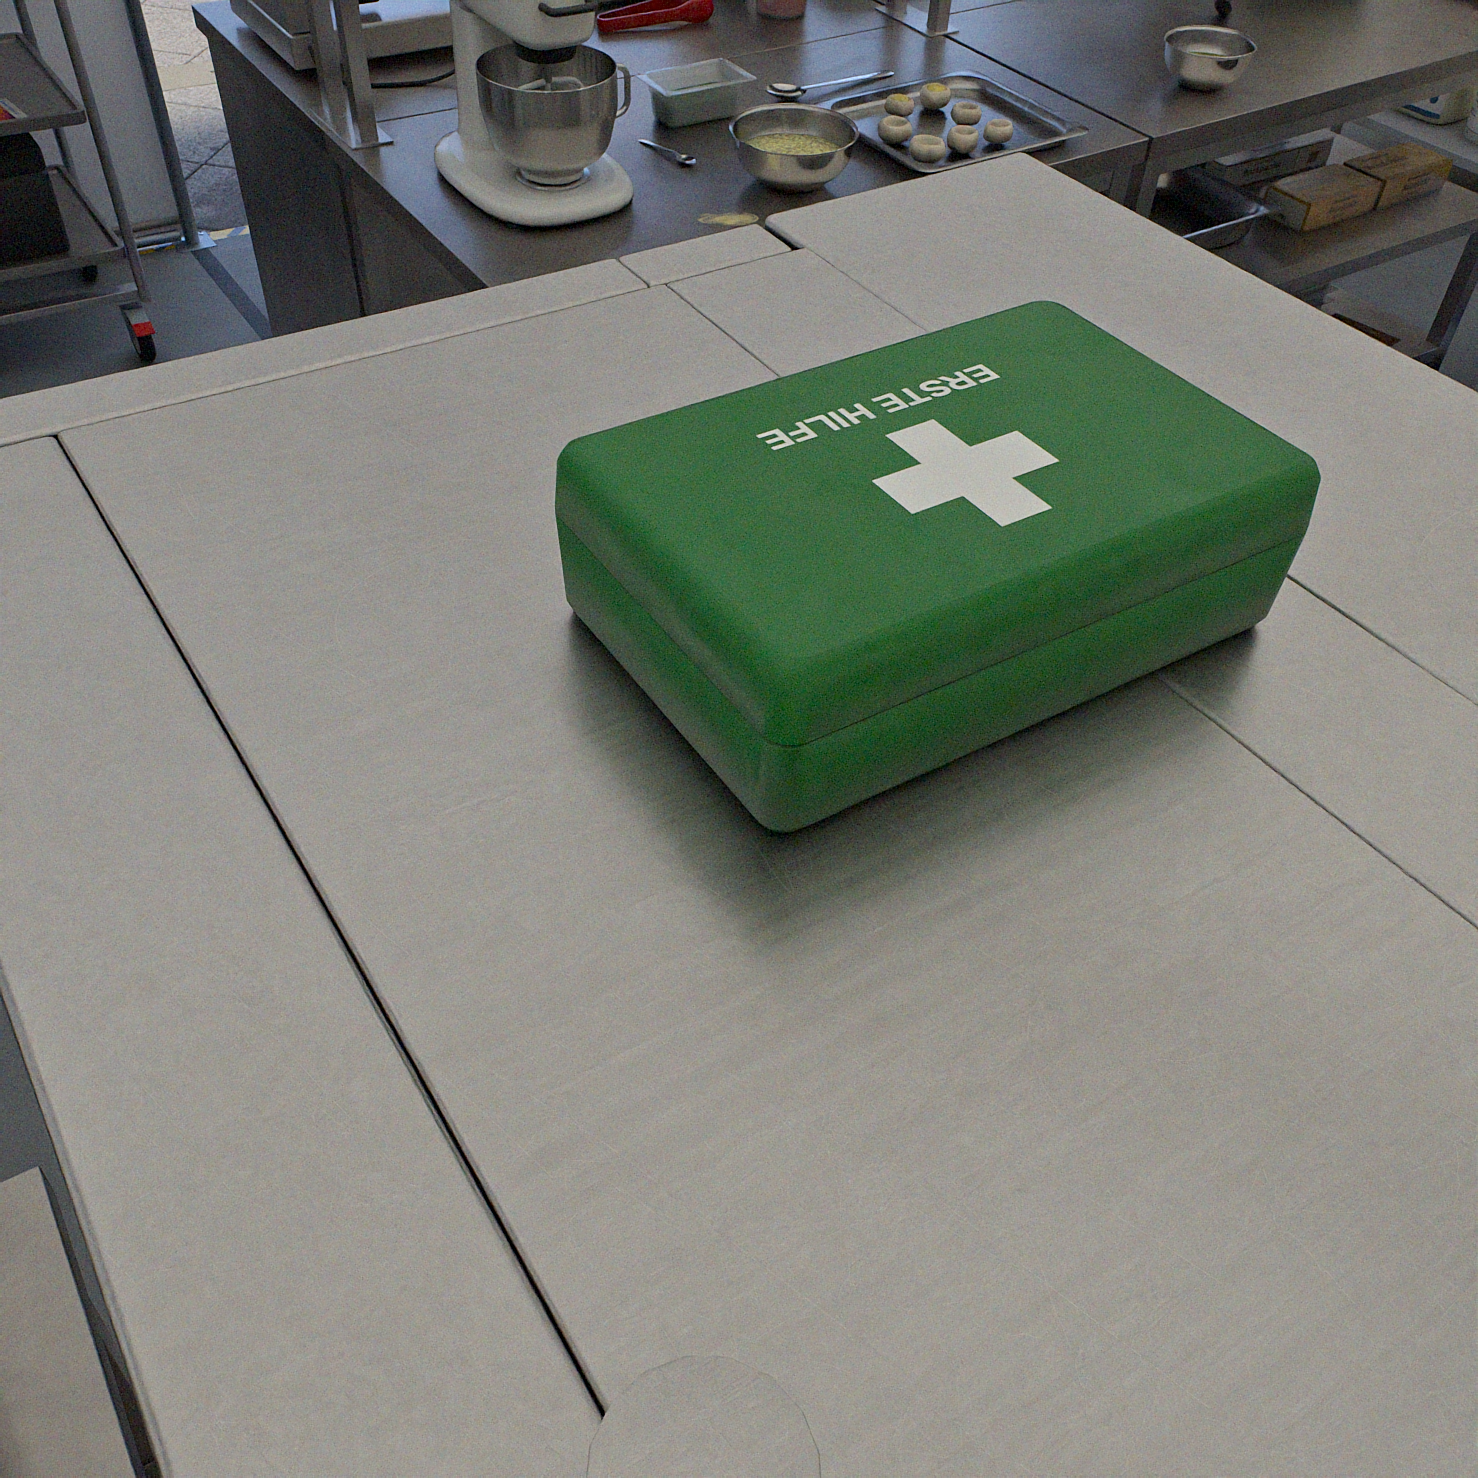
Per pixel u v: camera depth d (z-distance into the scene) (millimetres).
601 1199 416
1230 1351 392
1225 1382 386
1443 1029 470
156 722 551
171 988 463
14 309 3361
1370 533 669
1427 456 718
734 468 547
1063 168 2394
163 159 3882
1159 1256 410
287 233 2804
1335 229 3117
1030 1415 377
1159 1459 371
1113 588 528
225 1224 407
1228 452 565
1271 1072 455
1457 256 4222
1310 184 3120
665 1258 404
